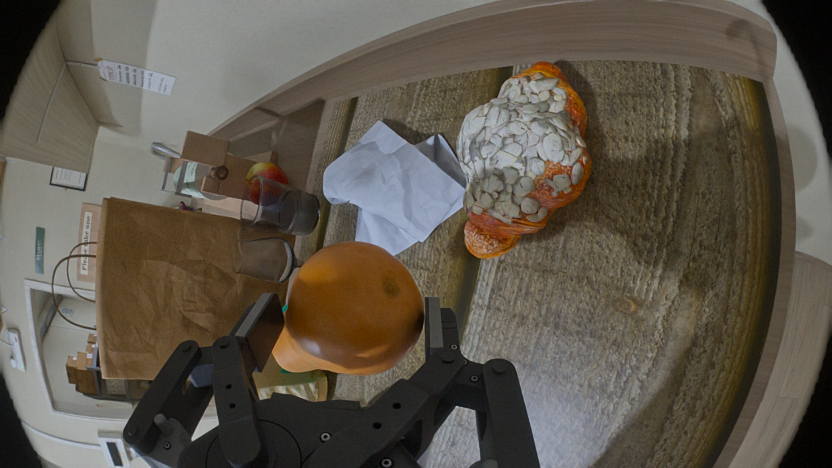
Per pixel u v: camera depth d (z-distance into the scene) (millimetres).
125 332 311
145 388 2476
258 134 723
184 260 376
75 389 1756
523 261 261
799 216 265
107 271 287
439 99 342
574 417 210
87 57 284
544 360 236
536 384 237
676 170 180
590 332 215
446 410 113
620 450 177
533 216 221
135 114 715
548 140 187
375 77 400
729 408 123
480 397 107
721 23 100
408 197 314
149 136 1065
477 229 259
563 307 233
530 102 212
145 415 75
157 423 74
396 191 317
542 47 251
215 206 863
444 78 341
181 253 372
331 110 496
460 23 249
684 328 166
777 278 111
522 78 219
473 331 283
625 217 207
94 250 1325
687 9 115
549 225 249
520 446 77
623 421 182
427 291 322
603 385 200
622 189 210
